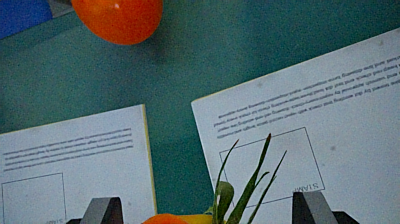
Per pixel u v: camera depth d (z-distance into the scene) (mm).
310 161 259
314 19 266
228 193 120
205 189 285
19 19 759
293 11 271
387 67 247
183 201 291
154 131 303
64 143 330
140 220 300
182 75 298
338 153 253
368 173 247
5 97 358
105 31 268
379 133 246
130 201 304
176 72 300
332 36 261
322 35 264
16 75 355
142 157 303
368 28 254
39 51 348
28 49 352
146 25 269
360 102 251
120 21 260
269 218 266
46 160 335
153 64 308
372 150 247
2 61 362
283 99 268
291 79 267
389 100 245
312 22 266
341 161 252
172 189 295
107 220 100
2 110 358
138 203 302
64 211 325
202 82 292
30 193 338
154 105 305
